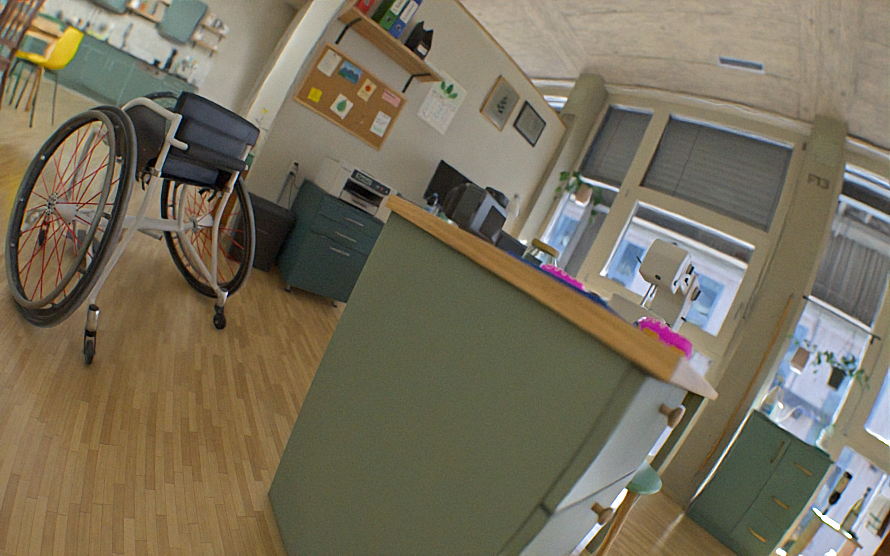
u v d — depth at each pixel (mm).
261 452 831
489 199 589
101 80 3404
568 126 3511
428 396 454
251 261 1211
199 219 1203
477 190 579
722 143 2696
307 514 578
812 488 1263
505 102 2928
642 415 345
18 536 219
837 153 1623
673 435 1052
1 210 701
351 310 645
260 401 1018
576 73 3624
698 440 1974
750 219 2401
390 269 593
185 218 2001
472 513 357
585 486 326
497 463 358
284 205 2243
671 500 1923
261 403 1013
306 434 648
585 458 299
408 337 513
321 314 1976
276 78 3726
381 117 2383
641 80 3037
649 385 305
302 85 1977
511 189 3399
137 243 1327
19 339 491
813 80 1549
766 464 1523
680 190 2934
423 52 2090
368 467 495
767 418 1602
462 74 2606
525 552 317
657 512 1665
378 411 514
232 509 617
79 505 362
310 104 2064
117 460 507
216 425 809
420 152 2690
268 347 1335
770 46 1623
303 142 2151
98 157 1864
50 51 1485
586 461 297
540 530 304
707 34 1963
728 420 1874
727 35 1833
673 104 2978
